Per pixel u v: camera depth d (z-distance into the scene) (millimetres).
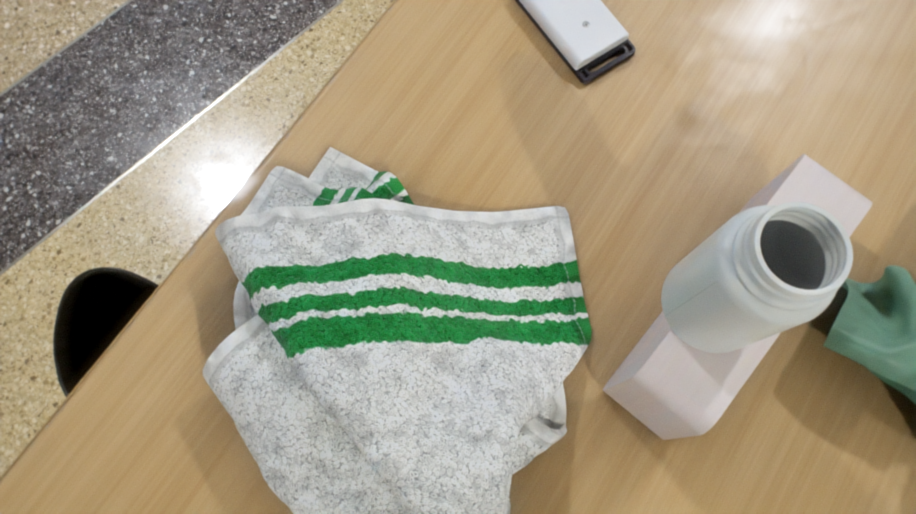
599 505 371
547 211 412
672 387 320
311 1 1477
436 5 453
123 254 1308
